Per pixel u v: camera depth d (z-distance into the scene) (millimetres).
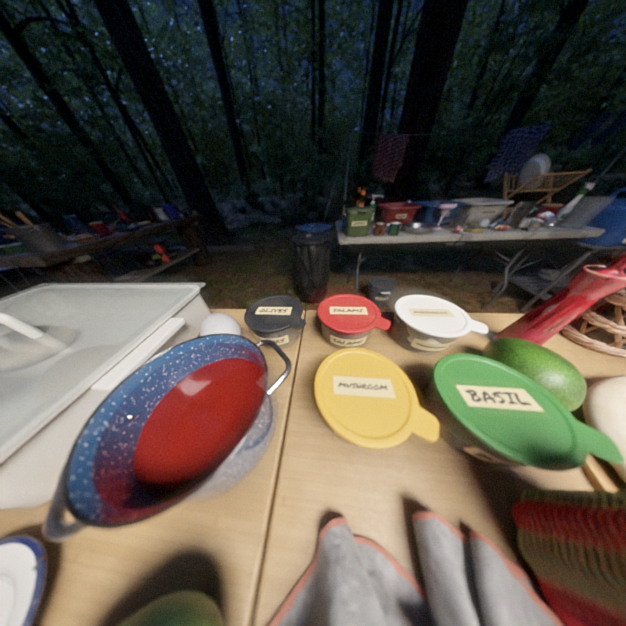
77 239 1367
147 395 167
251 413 166
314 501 141
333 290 2033
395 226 1147
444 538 107
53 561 125
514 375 161
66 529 98
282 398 211
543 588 101
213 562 121
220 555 123
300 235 1418
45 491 142
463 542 119
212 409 171
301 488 148
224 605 108
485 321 298
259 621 104
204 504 143
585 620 85
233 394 182
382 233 1190
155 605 89
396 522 130
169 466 137
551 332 206
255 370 204
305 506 139
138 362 188
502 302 1667
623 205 1043
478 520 129
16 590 110
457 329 213
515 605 96
